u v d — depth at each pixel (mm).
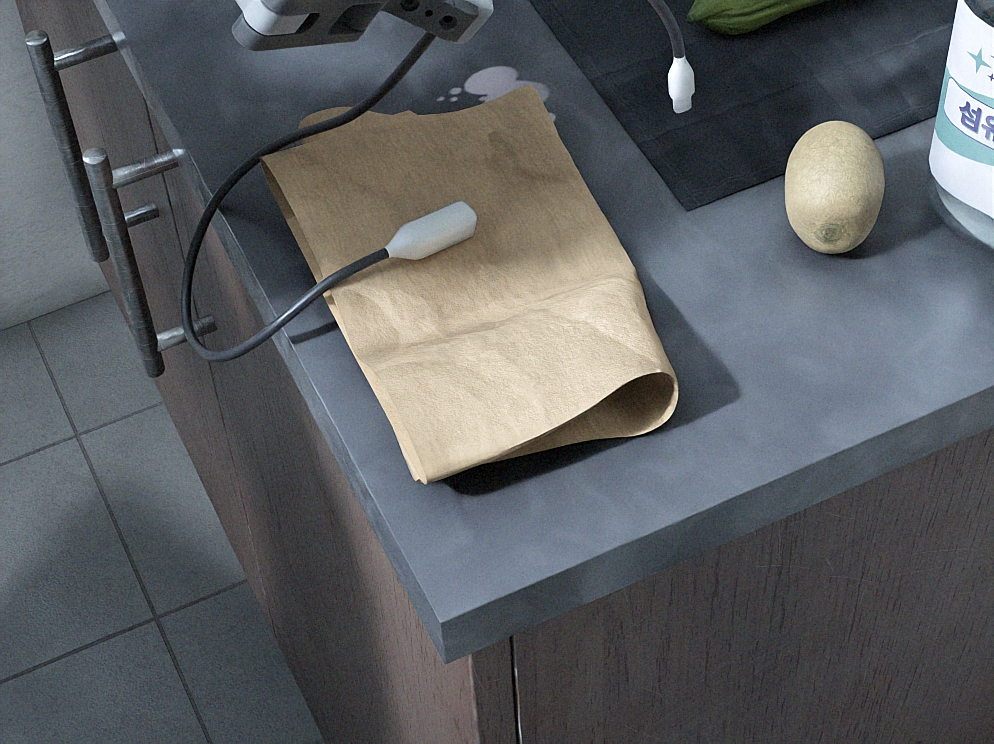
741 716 901
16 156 1638
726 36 895
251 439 1137
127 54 928
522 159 830
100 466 1679
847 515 806
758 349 786
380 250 787
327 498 945
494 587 723
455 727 845
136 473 1673
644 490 747
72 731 1526
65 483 1669
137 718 1531
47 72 1038
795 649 875
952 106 770
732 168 845
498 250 807
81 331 1770
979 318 791
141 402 1719
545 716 815
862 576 852
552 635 769
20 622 1588
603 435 756
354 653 1064
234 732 1521
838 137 789
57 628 1583
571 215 814
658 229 827
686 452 757
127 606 1593
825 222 787
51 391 1730
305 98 882
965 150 777
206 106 881
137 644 1571
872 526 823
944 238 818
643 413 764
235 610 1587
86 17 1123
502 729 811
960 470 821
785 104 867
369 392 780
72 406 1719
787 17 901
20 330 1774
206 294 1084
